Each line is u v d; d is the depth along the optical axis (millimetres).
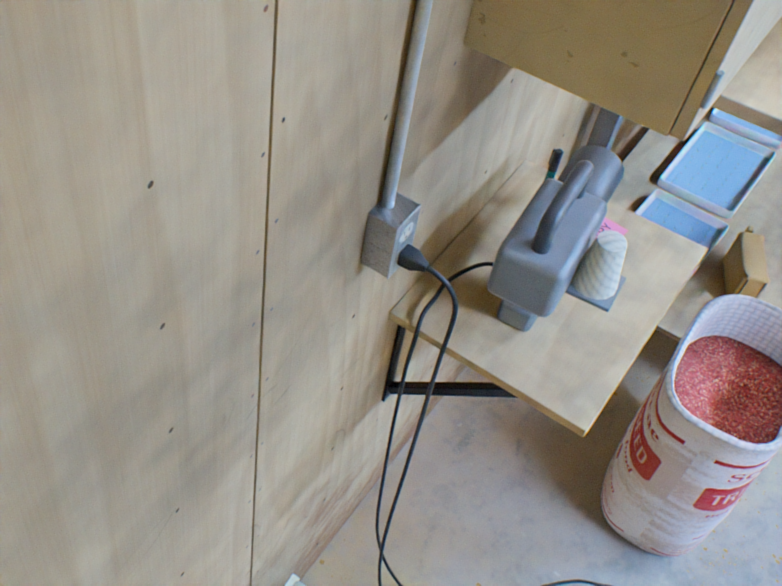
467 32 1280
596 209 1557
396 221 1313
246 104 898
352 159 1179
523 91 1656
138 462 1108
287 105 967
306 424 1592
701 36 1087
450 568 2201
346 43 1006
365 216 1321
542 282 1489
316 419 1626
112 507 1111
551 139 2017
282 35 889
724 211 2606
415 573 2191
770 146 2801
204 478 1317
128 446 1064
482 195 1786
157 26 729
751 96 1891
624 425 2454
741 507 2324
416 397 2216
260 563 1796
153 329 972
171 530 1312
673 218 2608
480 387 1715
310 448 1686
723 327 2135
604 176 1630
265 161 989
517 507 2301
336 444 1824
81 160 735
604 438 2428
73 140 715
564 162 2248
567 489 2335
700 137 2816
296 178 1073
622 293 1698
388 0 1037
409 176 1389
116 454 1049
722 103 1902
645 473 2040
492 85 1495
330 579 2176
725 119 2869
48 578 1065
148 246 881
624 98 1192
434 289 1691
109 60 703
